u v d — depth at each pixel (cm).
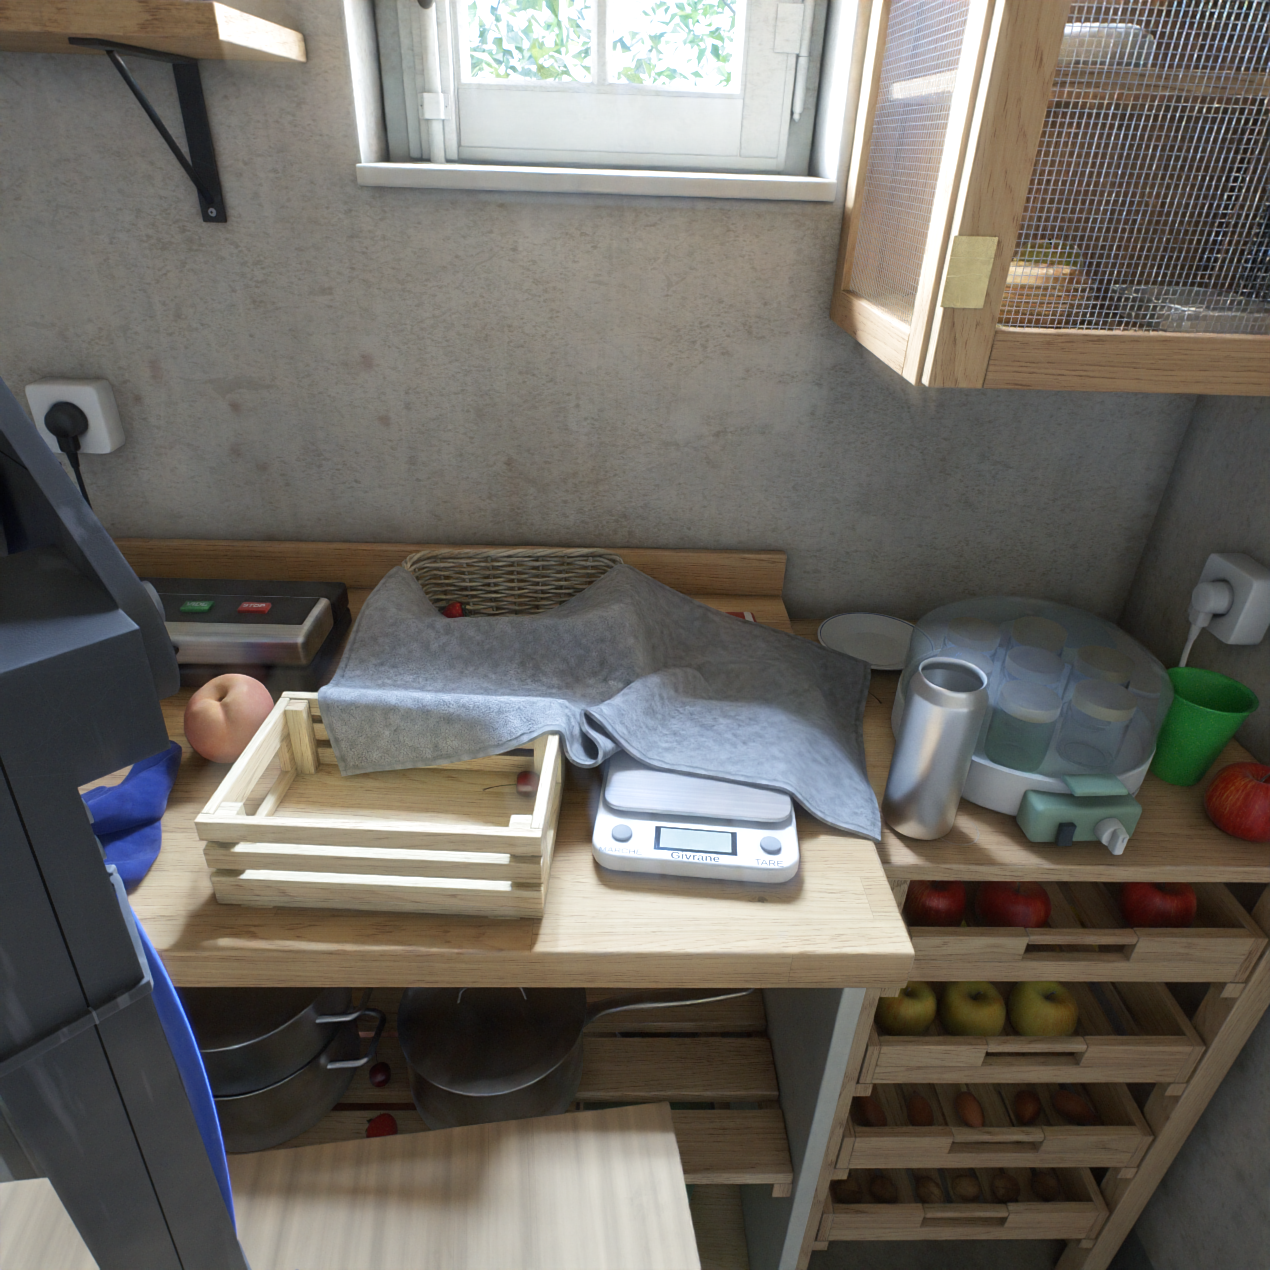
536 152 98.9
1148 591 112.8
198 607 90.6
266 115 87.4
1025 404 103.9
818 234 94.0
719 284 96.4
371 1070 94.8
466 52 95.1
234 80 85.9
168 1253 25.1
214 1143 32.4
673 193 89.1
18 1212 55.2
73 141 88.2
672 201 92.1
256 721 77.9
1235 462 97.6
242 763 67.2
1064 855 78.9
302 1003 83.8
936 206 66.2
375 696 75.1
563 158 99.2
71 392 97.4
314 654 90.1
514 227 93.1
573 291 96.4
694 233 93.7
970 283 64.6
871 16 83.7
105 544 17.5
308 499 108.0
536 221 92.8
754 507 109.8
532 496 108.5
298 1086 87.1
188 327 97.5
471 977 63.8
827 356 100.6
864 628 113.8
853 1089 95.3
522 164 100.6
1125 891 91.7
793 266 95.6
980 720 73.5
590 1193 57.3
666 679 85.8
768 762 77.5
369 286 95.7
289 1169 58.0
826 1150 101.2
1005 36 57.0
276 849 63.0
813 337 99.5
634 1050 100.1
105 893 18.3
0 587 17.1
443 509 109.1
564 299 96.8
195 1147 24.0
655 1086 96.3
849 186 90.5
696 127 97.9
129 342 98.1
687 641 99.4
